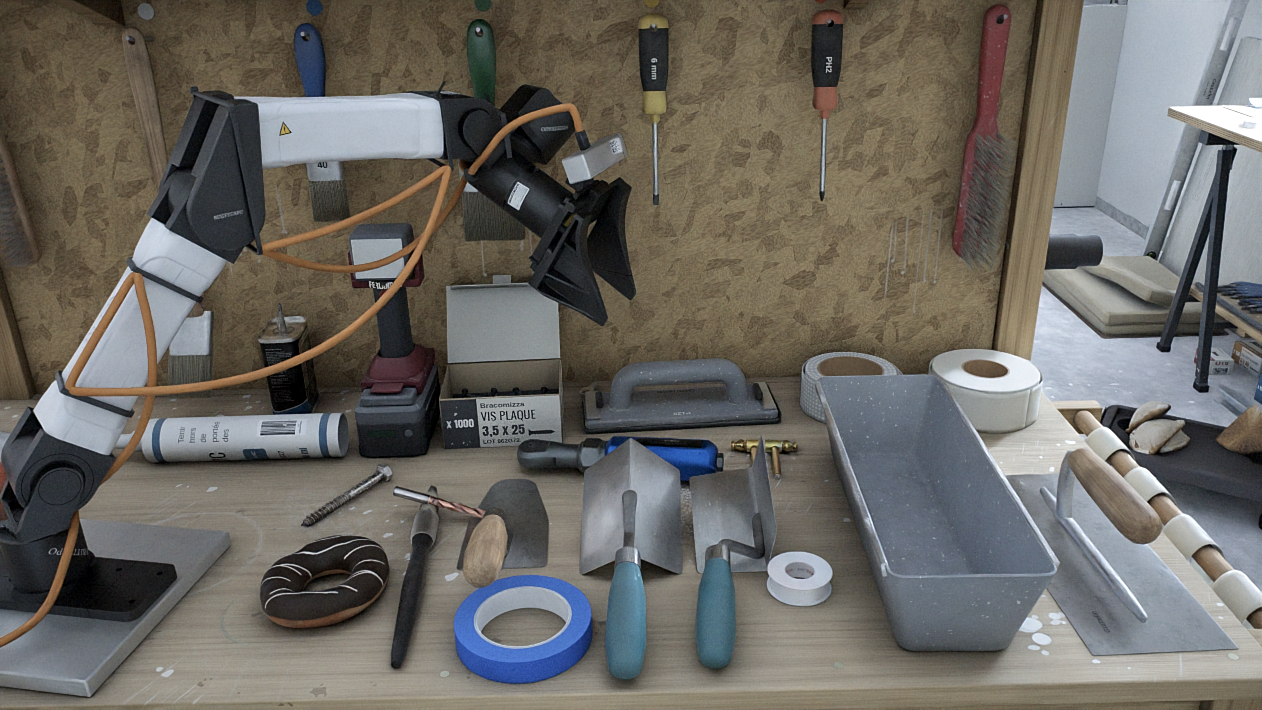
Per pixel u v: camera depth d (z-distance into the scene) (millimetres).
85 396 844
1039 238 1227
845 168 1207
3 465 869
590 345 1296
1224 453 2446
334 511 1044
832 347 1299
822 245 1245
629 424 1183
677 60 1156
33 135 1186
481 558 801
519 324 1230
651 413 1195
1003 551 866
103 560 927
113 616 861
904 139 1193
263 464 1136
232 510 1050
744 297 1271
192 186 851
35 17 1134
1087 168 4672
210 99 863
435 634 863
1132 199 4393
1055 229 4453
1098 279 3608
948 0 1132
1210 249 2900
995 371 1219
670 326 1286
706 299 1272
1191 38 3906
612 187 1053
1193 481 2356
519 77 1163
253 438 1121
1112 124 4559
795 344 1297
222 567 959
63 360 1300
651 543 924
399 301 1139
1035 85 1155
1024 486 1056
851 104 1177
